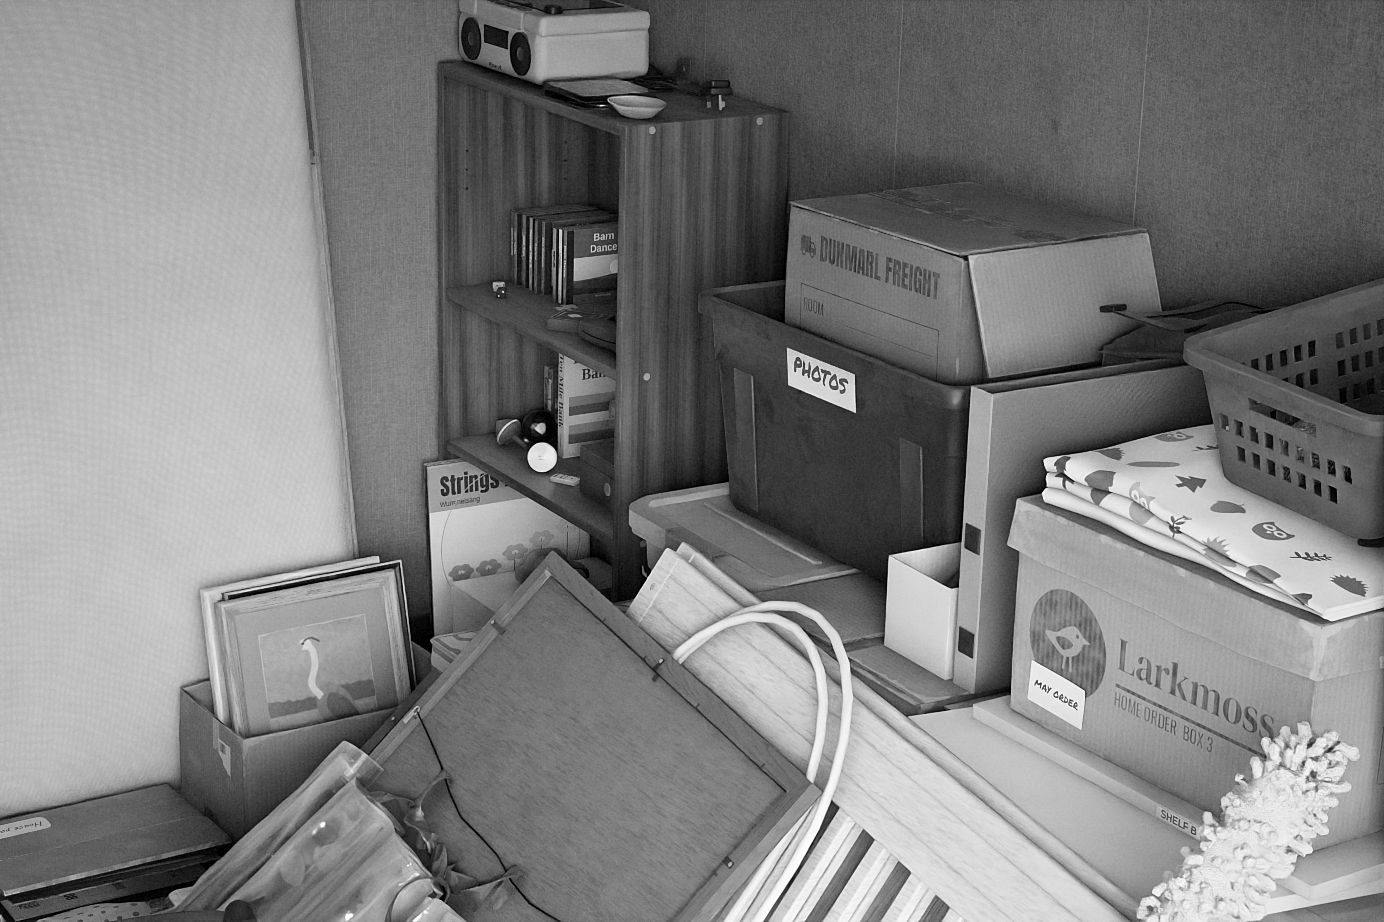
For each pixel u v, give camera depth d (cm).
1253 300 334.4
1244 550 260.2
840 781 288.7
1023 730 285.2
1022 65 366.8
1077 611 278.2
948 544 317.6
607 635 332.7
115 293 412.5
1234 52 331.3
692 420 419.4
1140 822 268.1
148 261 414.9
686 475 421.7
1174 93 341.6
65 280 408.2
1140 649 271.3
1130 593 270.5
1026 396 295.2
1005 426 294.8
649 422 415.3
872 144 399.3
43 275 406.4
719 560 345.2
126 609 416.8
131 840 398.1
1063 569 278.4
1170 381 305.5
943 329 319.2
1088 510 276.7
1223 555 261.1
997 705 291.4
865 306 331.5
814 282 340.2
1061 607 280.2
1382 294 284.4
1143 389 303.7
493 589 464.7
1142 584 268.9
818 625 322.3
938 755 281.3
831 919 279.6
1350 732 256.9
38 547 409.1
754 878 288.5
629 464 415.5
